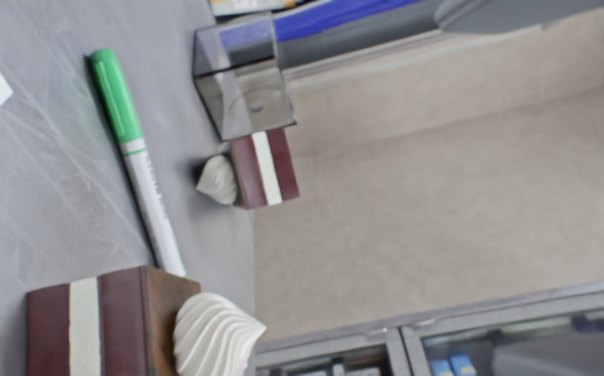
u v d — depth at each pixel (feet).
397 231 8.833
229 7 5.420
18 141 0.598
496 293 7.431
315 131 10.649
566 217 8.192
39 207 0.607
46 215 0.617
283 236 9.450
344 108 10.212
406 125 10.818
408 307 7.600
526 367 0.192
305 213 9.794
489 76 9.977
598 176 8.701
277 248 9.245
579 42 9.576
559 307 4.372
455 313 4.555
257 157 1.171
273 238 9.477
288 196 1.181
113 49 0.931
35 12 0.702
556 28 9.256
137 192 0.858
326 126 10.566
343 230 9.178
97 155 0.776
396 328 4.582
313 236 9.251
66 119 0.712
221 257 1.312
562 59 9.855
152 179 0.863
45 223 0.611
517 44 9.434
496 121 10.531
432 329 4.480
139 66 1.041
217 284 1.226
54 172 0.654
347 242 8.924
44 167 0.635
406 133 10.989
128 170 0.853
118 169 0.835
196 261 1.112
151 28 1.176
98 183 0.759
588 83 10.449
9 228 0.549
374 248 8.661
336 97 9.950
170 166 1.085
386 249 8.577
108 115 0.835
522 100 10.617
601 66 10.121
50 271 0.600
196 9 1.693
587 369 0.174
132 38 1.040
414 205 9.224
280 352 4.687
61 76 0.727
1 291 0.518
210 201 1.328
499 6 0.203
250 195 1.164
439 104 10.429
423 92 10.111
